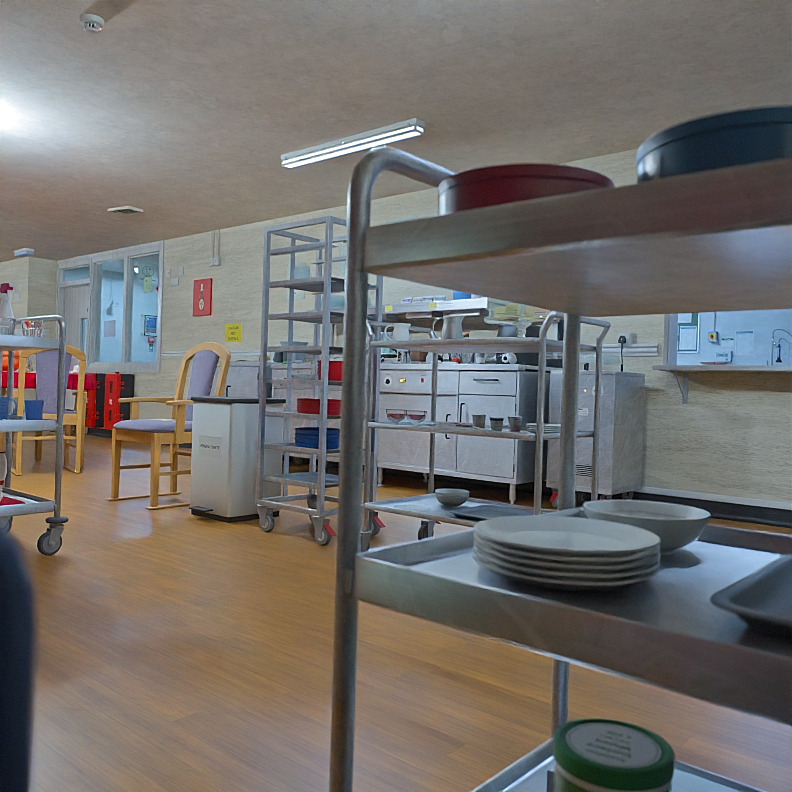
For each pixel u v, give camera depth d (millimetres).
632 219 561
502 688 1815
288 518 4047
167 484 5235
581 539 800
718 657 515
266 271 3667
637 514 1004
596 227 580
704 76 3784
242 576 2794
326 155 5023
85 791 1303
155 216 7398
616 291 833
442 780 1378
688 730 1618
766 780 1415
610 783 668
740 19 3206
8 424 2883
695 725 1644
